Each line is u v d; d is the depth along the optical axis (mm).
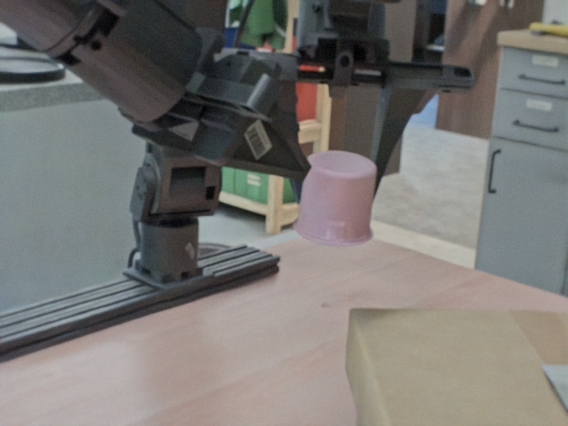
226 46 3907
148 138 563
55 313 945
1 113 1682
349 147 4455
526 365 581
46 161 1776
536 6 3225
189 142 572
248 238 3715
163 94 505
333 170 585
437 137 5680
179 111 522
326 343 964
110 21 488
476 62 5631
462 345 602
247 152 540
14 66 1813
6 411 800
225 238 3699
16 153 1724
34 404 814
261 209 3786
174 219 1021
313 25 622
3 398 821
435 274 1173
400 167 4809
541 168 2981
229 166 514
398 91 610
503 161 3062
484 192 3126
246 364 909
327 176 583
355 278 1144
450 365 577
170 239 1011
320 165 591
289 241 1260
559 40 2857
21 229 1769
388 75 629
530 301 1105
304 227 604
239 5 3501
